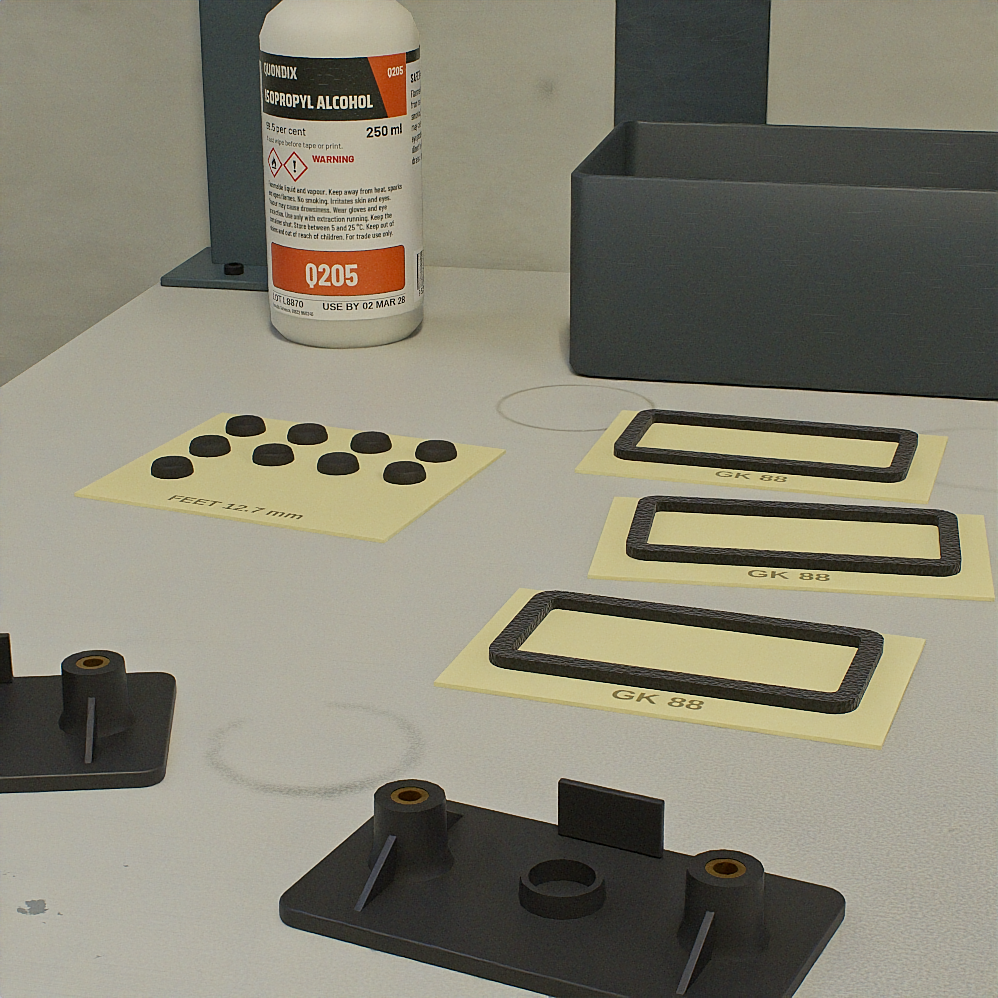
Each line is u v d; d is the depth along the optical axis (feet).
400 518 2.001
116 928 1.328
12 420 2.303
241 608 1.809
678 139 2.678
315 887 1.348
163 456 2.174
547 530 1.980
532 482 2.106
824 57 2.772
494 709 1.621
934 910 1.343
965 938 1.312
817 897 1.333
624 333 2.408
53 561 1.913
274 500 2.049
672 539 1.946
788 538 1.947
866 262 2.324
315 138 2.469
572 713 1.614
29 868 1.399
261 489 2.079
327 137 2.465
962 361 2.336
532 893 1.314
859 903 1.352
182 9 2.934
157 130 2.998
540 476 2.122
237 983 1.269
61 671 1.559
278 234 2.539
